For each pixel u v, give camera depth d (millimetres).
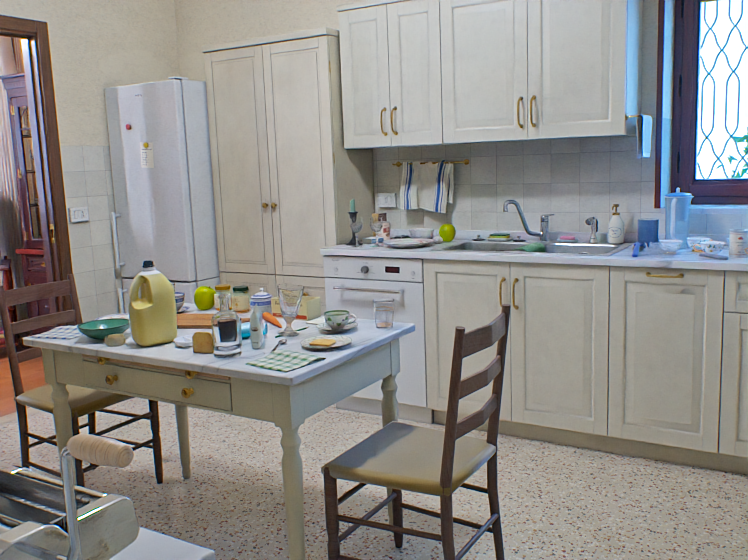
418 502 2932
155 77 4841
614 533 2638
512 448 3442
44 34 4129
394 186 4302
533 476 3132
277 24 4549
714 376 3011
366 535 2687
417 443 2337
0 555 690
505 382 3491
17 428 3961
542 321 3353
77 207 4357
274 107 4127
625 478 3081
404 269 3674
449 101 3690
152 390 2372
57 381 2626
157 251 4442
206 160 4409
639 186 3606
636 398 3188
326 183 4021
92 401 2880
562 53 3373
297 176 4114
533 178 3871
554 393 3376
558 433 3469
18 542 705
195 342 2305
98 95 4470
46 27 4137
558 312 3308
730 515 2737
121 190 4522
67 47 4273
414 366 3735
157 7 4828
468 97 3636
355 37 3910
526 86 3480
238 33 4713
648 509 2806
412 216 4272
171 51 4948
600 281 3190
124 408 4230
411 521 2780
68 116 4300
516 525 2721
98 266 4529
